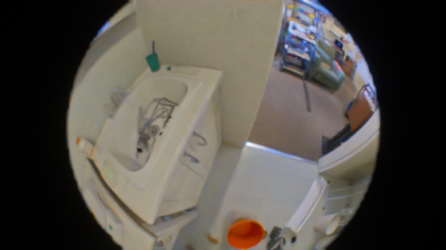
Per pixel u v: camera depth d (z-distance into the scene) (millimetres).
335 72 1389
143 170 289
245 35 341
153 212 241
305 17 1980
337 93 1690
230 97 659
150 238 165
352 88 1965
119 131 419
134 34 349
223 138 1145
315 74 1548
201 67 540
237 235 761
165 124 500
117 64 353
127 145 460
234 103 689
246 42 366
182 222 493
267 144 1207
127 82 471
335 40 1824
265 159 1132
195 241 735
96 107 310
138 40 401
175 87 501
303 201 871
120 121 419
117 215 176
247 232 785
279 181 1018
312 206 832
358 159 492
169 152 328
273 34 298
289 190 964
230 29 336
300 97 1538
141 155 449
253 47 375
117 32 235
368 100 382
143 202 249
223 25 327
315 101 1516
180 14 301
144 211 235
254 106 651
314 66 1421
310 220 748
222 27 336
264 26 284
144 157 445
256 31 313
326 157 940
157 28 367
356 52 1305
